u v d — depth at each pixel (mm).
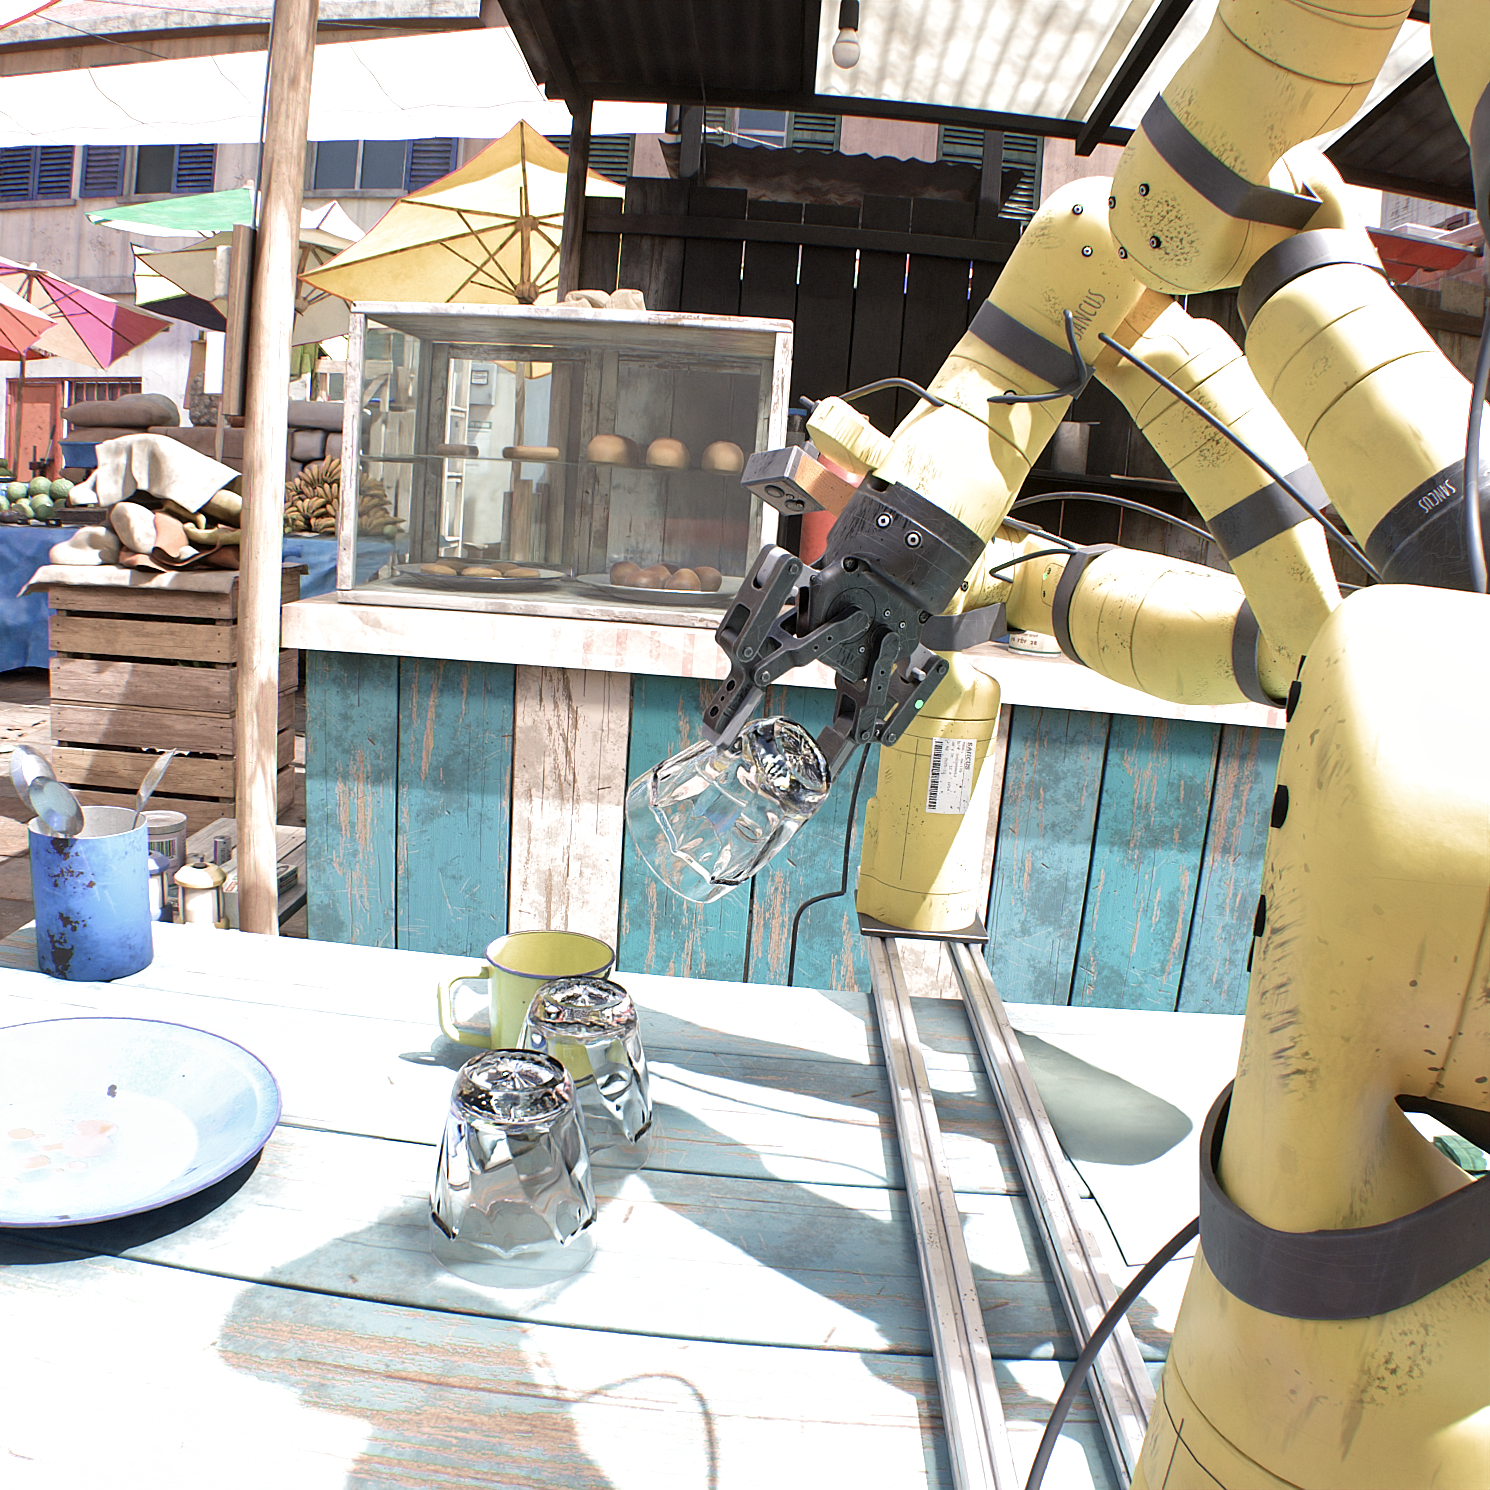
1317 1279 193
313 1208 605
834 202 4139
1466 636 189
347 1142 673
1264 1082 202
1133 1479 256
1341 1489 196
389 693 1788
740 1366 519
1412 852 179
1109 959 1836
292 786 3907
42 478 6187
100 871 823
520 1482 438
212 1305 517
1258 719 1720
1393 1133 227
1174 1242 325
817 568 668
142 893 859
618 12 3003
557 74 3186
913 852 1006
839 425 641
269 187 1569
